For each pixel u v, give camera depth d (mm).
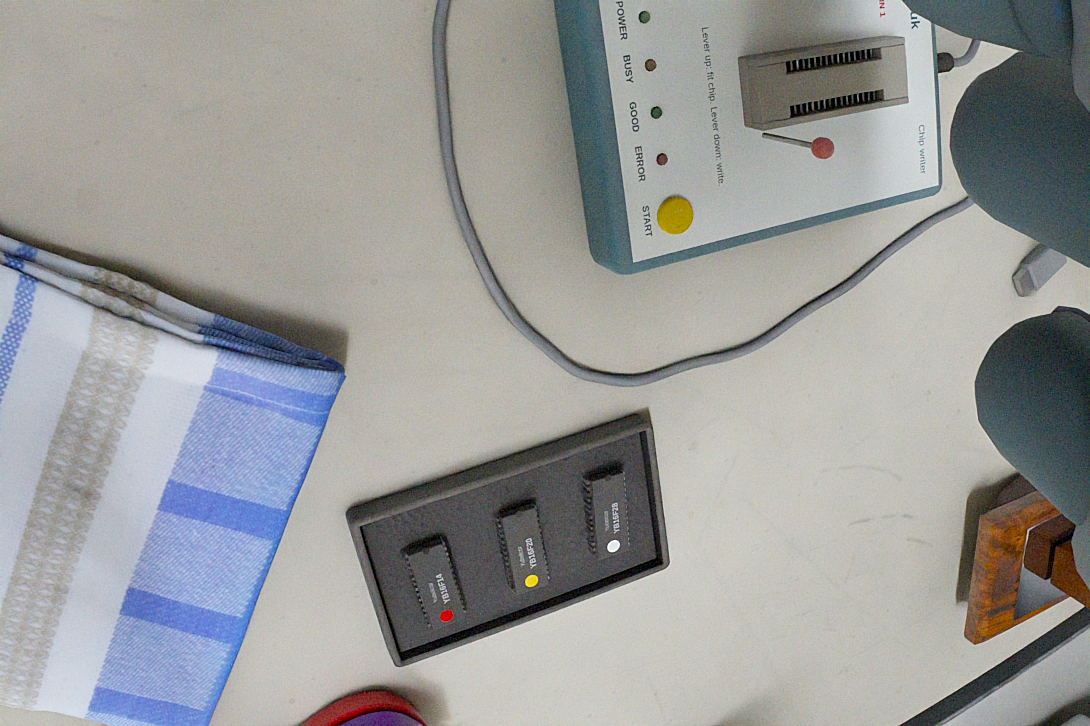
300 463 321
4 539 297
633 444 386
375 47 309
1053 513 469
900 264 420
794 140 316
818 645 478
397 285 338
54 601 310
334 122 312
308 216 318
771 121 324
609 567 401
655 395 391
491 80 327
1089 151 104
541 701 420
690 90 322
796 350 412
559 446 374
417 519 361
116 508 307
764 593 450
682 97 322
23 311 274
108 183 290
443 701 400
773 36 327
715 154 333
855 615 481
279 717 373
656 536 405
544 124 339
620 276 369
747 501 427
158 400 300
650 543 405
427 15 312
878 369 433
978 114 118
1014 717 583
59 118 278
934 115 364
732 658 456
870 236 408
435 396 356
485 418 366
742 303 394
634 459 389
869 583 477
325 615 367
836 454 439
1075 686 604
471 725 410
